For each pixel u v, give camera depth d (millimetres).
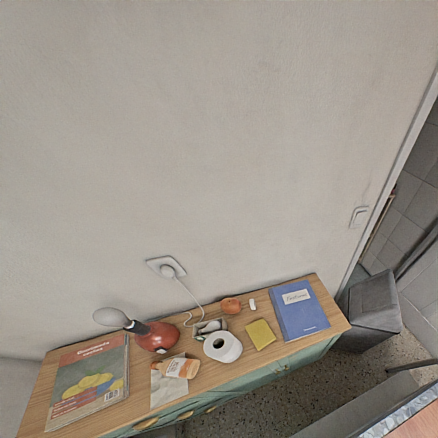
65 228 326
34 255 340
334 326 664
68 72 209
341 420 1001
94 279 427
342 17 258
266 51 255
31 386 535
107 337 578
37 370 561
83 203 308
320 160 416
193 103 267
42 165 257
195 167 331
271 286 754
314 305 696
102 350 539
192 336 552
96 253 382
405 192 1311
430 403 483
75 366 508
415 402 484
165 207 364
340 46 281
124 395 481
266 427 1144
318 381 1330
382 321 829
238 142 327
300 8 238
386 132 426
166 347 547
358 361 1441
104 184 300
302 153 387
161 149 293
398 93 368
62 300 438
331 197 517
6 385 489
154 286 518
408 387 1131
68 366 507
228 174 362
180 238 432
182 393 502
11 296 383
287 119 329
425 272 1306
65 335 532
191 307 671
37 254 341
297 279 789
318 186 470
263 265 642
